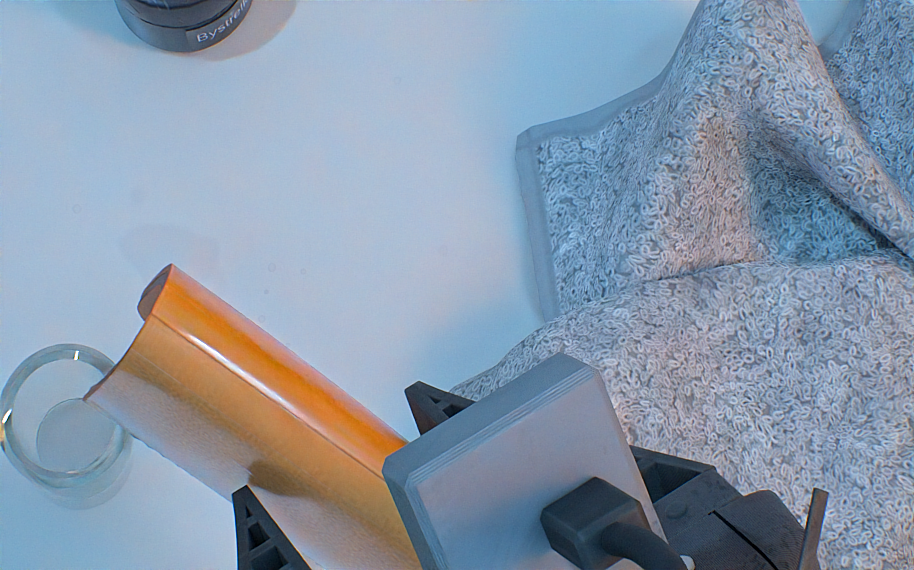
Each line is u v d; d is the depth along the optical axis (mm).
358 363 729
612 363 689
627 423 683
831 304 703
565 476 418
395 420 723
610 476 421
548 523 413
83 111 754
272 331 732
